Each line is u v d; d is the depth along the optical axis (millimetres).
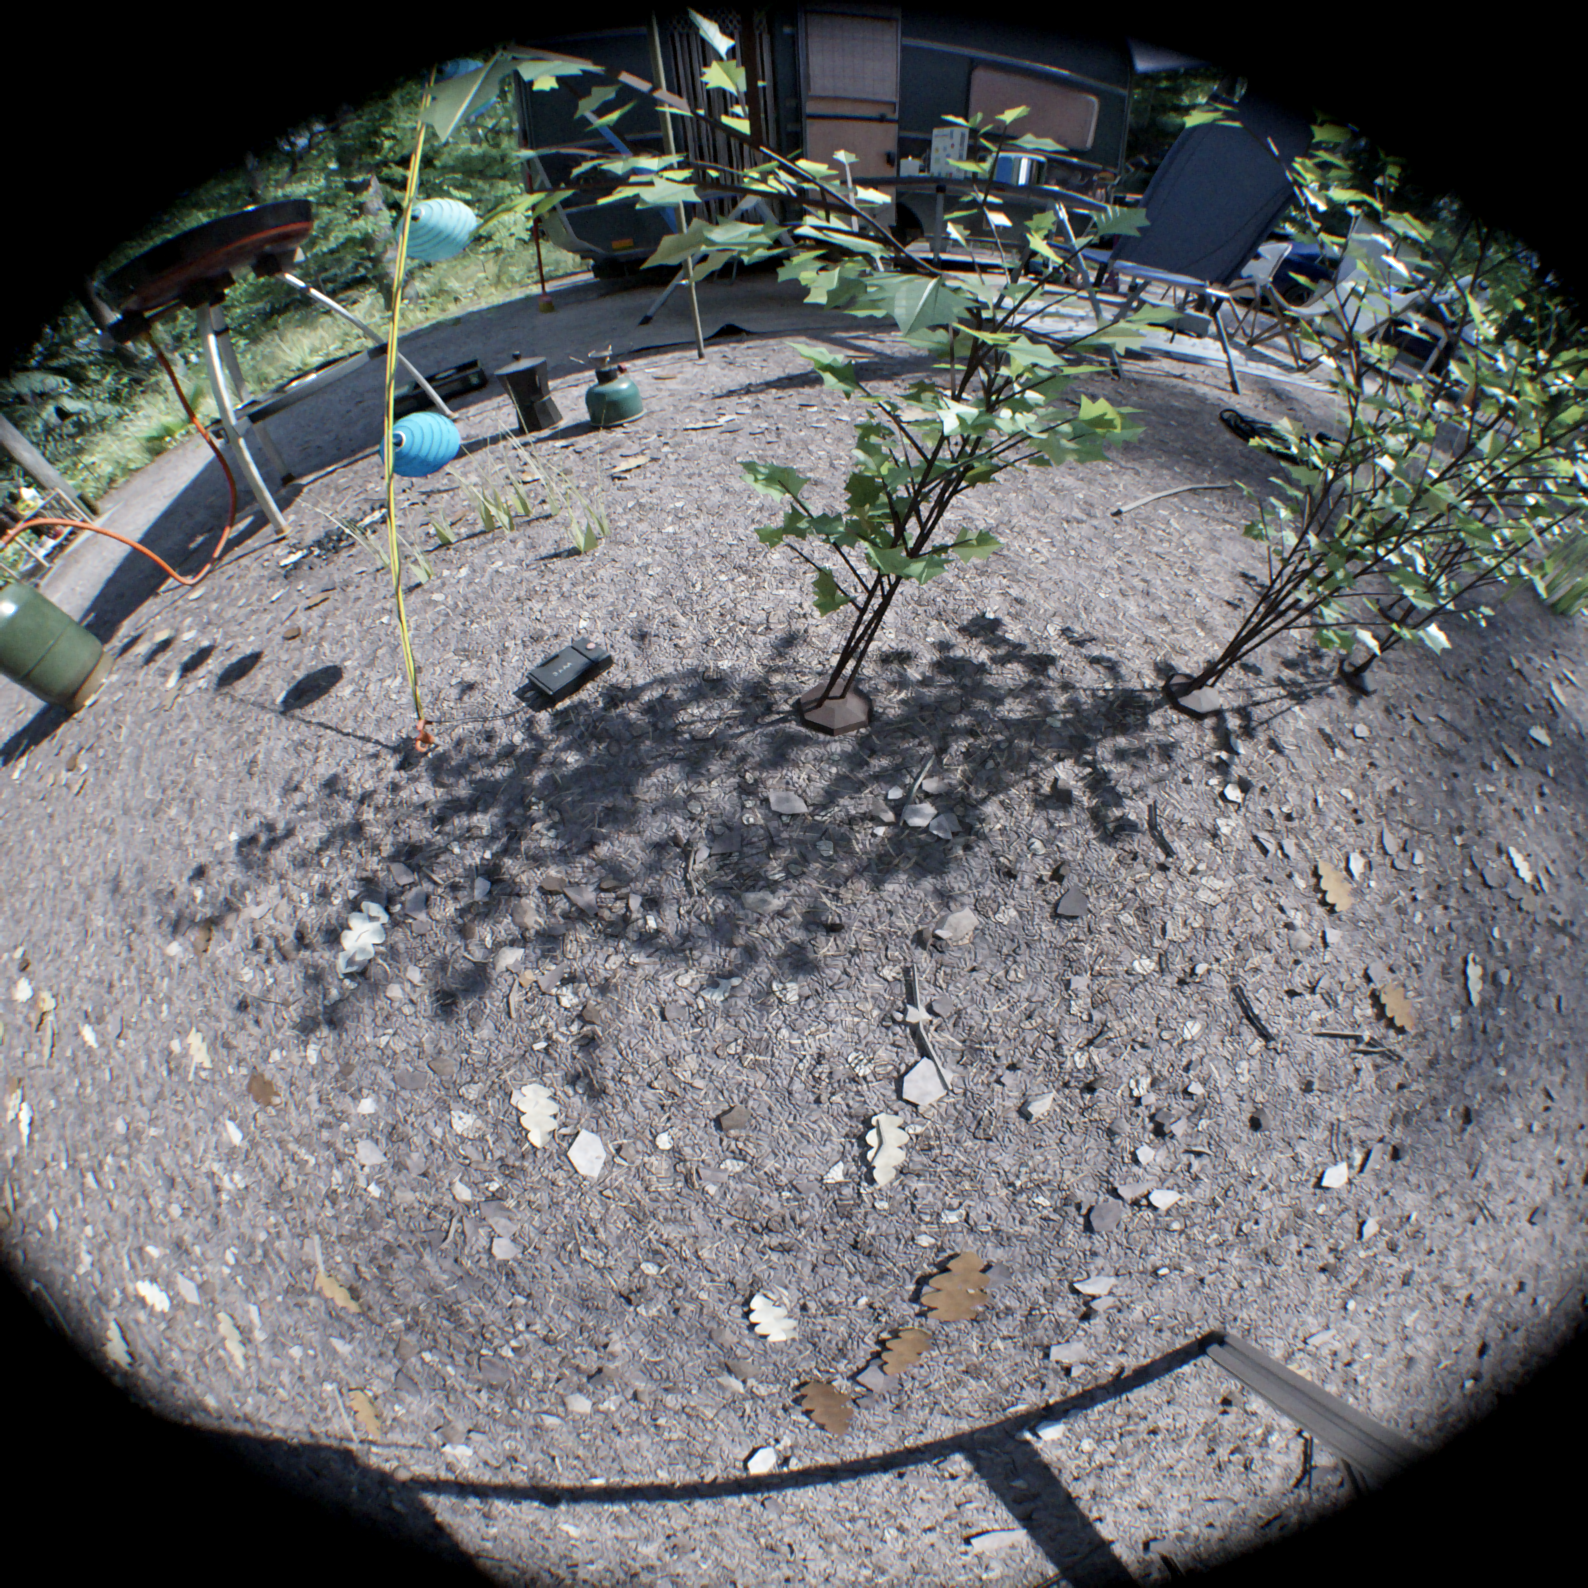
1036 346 192
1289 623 439
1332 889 489
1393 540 339
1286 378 1573
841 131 1303
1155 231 764
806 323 1434
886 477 344
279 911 496
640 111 1005
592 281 2969
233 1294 269
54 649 592
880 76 943
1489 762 562
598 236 1723
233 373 682
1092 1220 361
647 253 1997
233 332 6153
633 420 982
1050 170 1638
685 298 1906
